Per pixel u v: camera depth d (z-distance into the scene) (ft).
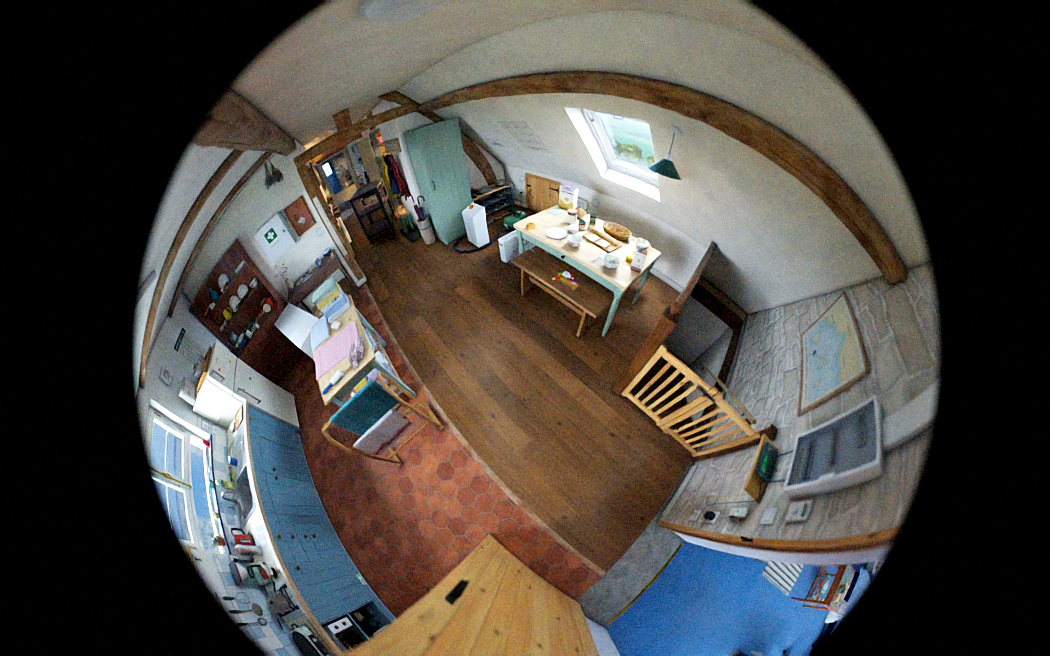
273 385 4.992
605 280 5.916
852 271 1.256
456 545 4.418
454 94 4.101
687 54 0.821
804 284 3.154
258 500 1.830
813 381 2.206
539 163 8.556
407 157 6.986
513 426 6.154
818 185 0.935
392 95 4.161
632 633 2.723
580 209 6.818
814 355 2.429
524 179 10.771
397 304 8.548
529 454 5.764
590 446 5.840
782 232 2.726
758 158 1.770
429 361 7.182
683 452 5.560
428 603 1.300
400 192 9.172
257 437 3.053
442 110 5.716
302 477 4.170
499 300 8.456
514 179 11.245
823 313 2.406
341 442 5.598
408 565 3.910
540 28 1.262
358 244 11.728
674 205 5.659
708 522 2.885
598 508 4.974
